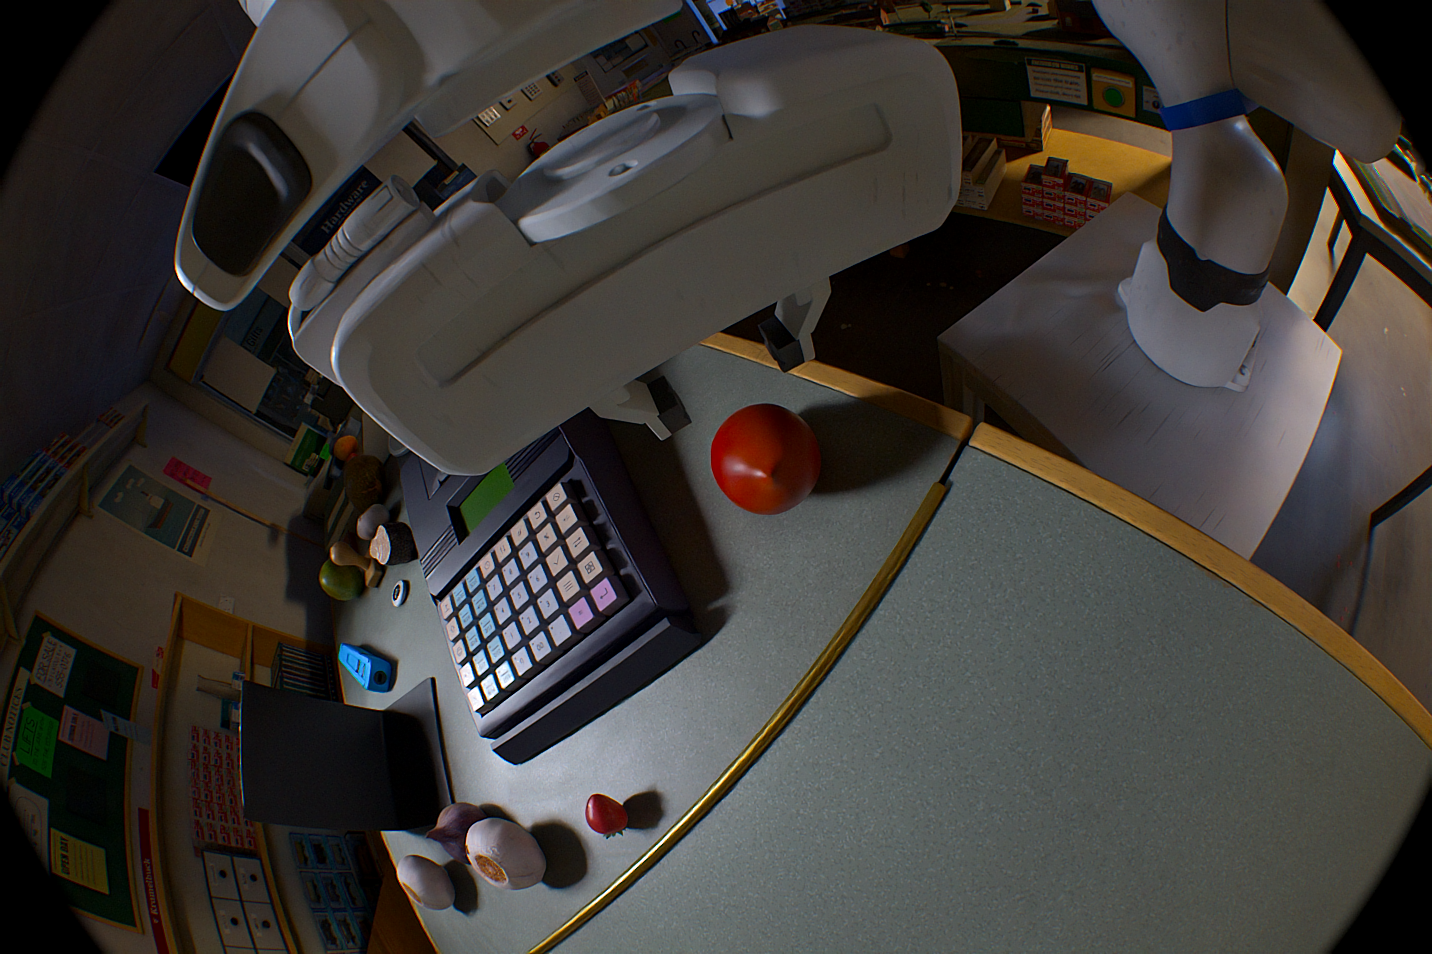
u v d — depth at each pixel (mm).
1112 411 302
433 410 111
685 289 114
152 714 488
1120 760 112
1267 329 208
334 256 73
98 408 741
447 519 318
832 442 253
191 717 651
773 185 98
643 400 165
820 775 177
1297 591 416
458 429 120
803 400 276
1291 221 246
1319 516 410
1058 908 90
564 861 207
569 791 230
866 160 96
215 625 967
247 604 1343
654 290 111
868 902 134
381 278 81
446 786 273
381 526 419
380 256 80
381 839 844
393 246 80
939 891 123
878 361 1350
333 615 538
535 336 108
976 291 1273
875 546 215
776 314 168
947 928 111
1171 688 112
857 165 97
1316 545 401
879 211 112
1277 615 87
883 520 219
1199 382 251
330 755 268
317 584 1961
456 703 311
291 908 436
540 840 221
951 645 177
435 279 82
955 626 180
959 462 211
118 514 758
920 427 230
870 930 125
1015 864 114
